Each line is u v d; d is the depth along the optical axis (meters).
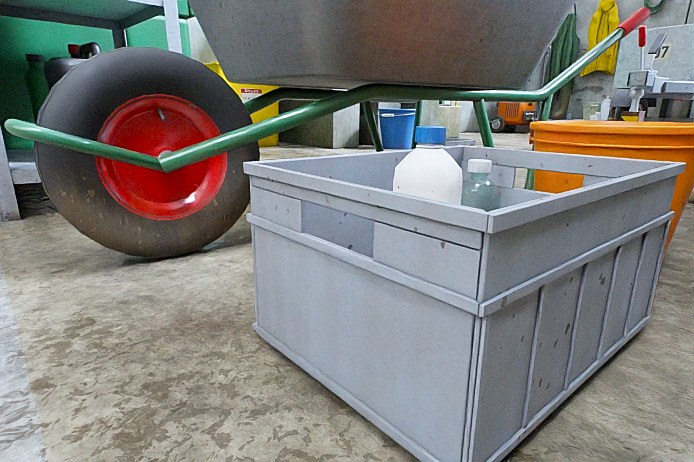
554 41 5.810
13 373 0.470
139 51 0.706
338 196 0.366
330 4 0.673
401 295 0.329
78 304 0.629
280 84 1.043
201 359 0.496
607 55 5.342
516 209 0.271
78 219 0.701
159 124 0.770
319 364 0.436
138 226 0.758
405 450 0.369
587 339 0.431
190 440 0.378
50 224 1.034
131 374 0.468
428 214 0.290
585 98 5.688
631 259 0.470
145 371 0.473
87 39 1.595
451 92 0.947
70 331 0.555
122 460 0.357
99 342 0.530
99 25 1.545
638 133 0.642
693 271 0.793
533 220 0.290
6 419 0.403
